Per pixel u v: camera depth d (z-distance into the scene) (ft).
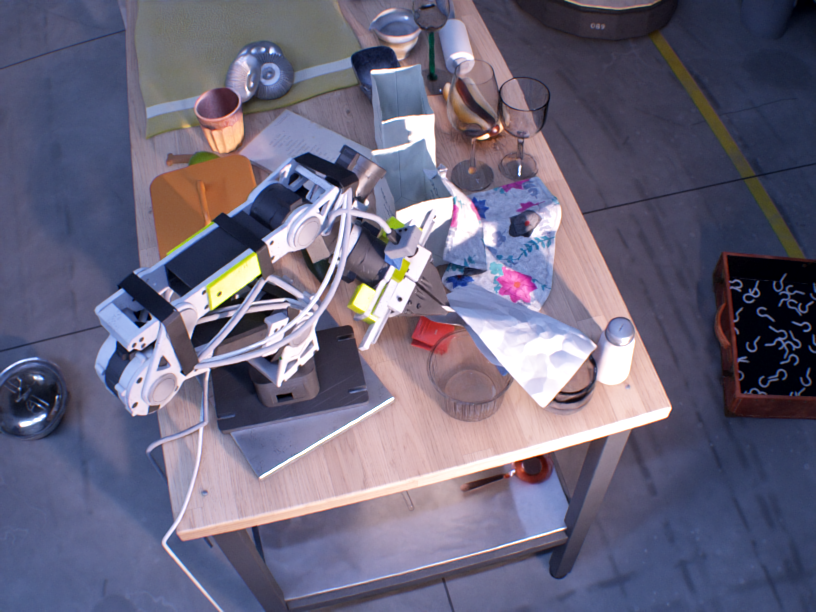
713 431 7.055
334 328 4.268
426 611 6.308
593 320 4.347
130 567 6.500
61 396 7.103
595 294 4.432
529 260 4.540
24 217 8.543
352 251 3.598
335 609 6.327
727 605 6.209
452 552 5.571
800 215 8.314
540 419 4.056
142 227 4.749
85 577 6.438
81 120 9.309
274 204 3.309
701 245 8.123
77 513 6.752
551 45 9.737
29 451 7.065
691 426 7.090
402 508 5.751
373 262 3.631
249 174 4.542
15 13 10.648
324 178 3.625
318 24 5.654
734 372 6.974
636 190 8.510
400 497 5.795
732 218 8.300
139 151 5.077
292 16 5.716
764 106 9.186
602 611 6.254
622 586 6.358
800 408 6.919
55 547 6.575
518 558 6.523
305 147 4.989
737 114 9.108
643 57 9.621
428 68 5.392
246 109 5.212
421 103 4.927
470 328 3.976
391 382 4.184
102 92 9.552
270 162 4.933
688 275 7.935
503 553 5.616
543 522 5.667
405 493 5.810
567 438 4.006
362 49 5.512
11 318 7.843
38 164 8.961
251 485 3.901
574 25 9.550
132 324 2.943
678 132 8.950
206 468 3.949
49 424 6.961
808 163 8.708
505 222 4.519
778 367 7.316
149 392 3.078
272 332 3.549
